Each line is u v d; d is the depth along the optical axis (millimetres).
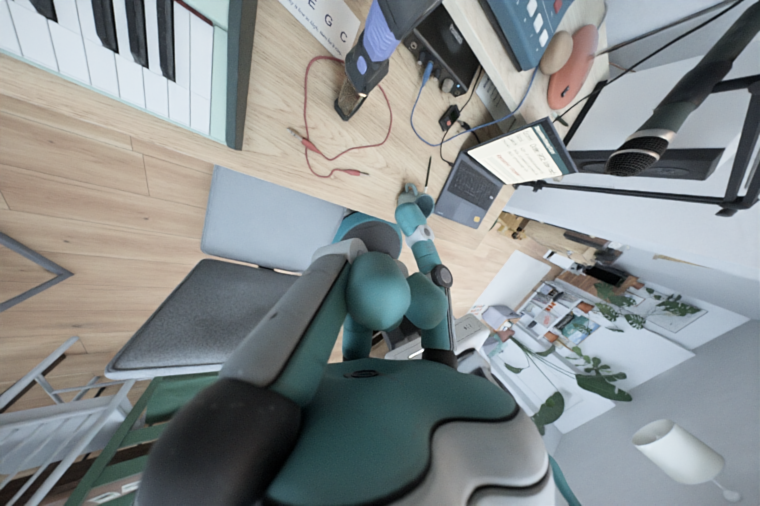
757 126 205
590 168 497
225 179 530
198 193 835
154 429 696
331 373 64
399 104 395
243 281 603
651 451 1249
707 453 1118
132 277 896
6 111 531
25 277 733
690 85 197
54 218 685
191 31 213
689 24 347
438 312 65
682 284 2444
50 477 586
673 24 264
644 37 289
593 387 3127
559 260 3222
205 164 792
